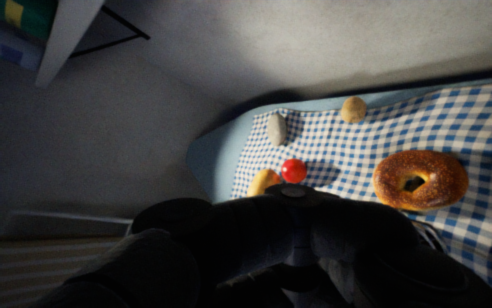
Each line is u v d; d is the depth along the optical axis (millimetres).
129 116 792
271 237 67
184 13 509
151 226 60
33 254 595
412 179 376
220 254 61
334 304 78
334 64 542
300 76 630
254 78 711
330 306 78
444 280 58
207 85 877
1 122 613
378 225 68
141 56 792
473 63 461
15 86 623
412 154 361
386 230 68
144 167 840
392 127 412
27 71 634
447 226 339
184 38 603
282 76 654
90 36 711
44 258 608
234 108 1073
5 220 575
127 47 757
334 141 476
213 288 67
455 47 431
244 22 481
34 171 656
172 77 883
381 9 383
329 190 455
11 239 607
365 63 515
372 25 415
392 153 404
